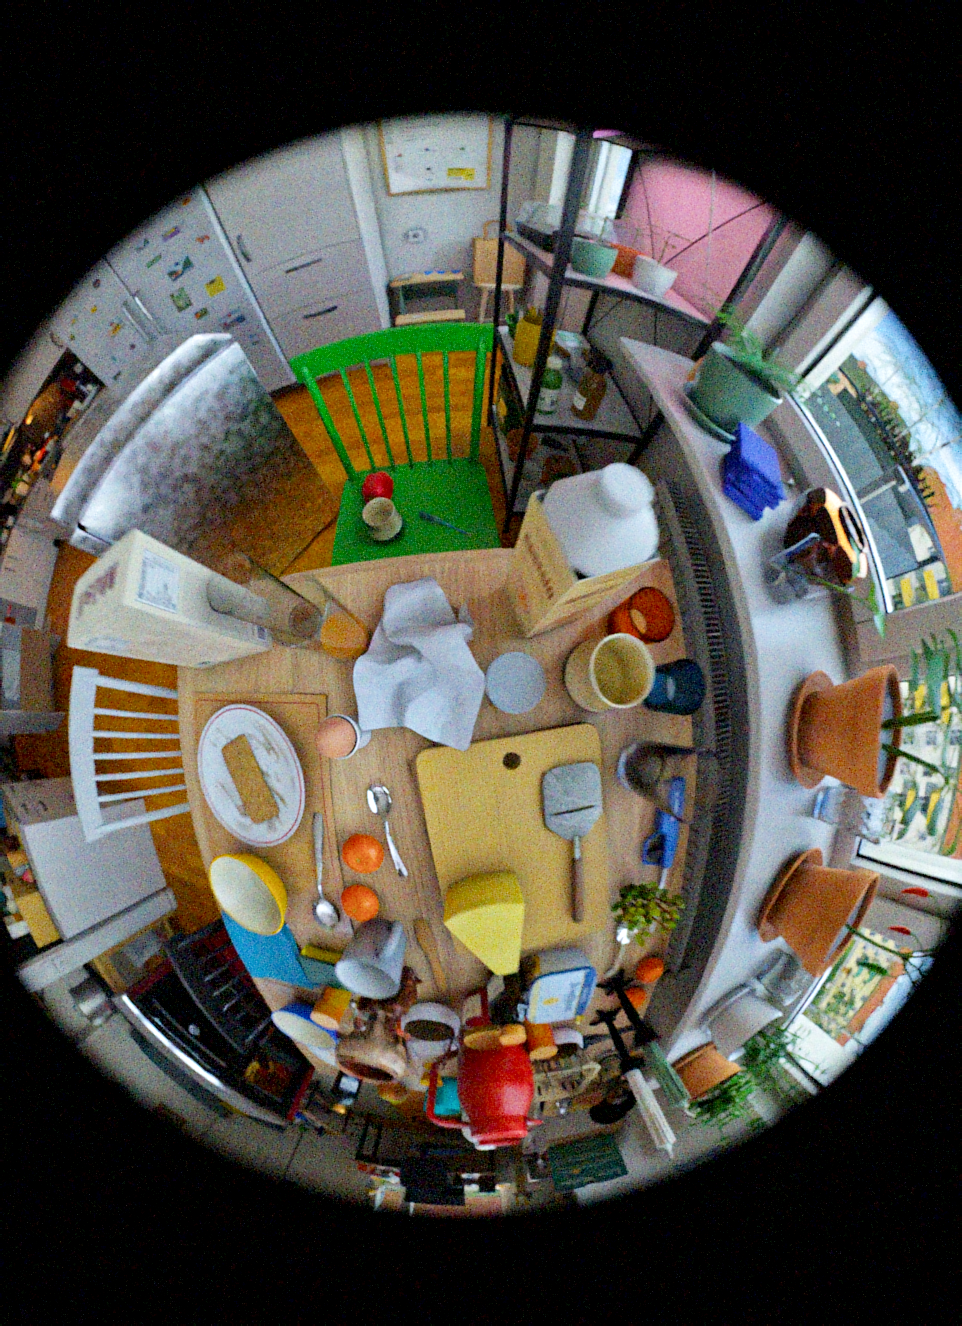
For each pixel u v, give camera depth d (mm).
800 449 245
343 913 329
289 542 1032
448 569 383
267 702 361
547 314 300
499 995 255
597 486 148
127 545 139
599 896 323
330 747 272
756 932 216
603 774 357
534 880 327
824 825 232
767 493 233
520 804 338
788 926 161
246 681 368
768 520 282
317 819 343
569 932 316
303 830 343
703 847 455
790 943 143
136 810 950
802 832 234
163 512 492
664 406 312
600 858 329
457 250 724
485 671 370
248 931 311
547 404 580
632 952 322
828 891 134
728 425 262
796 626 265
